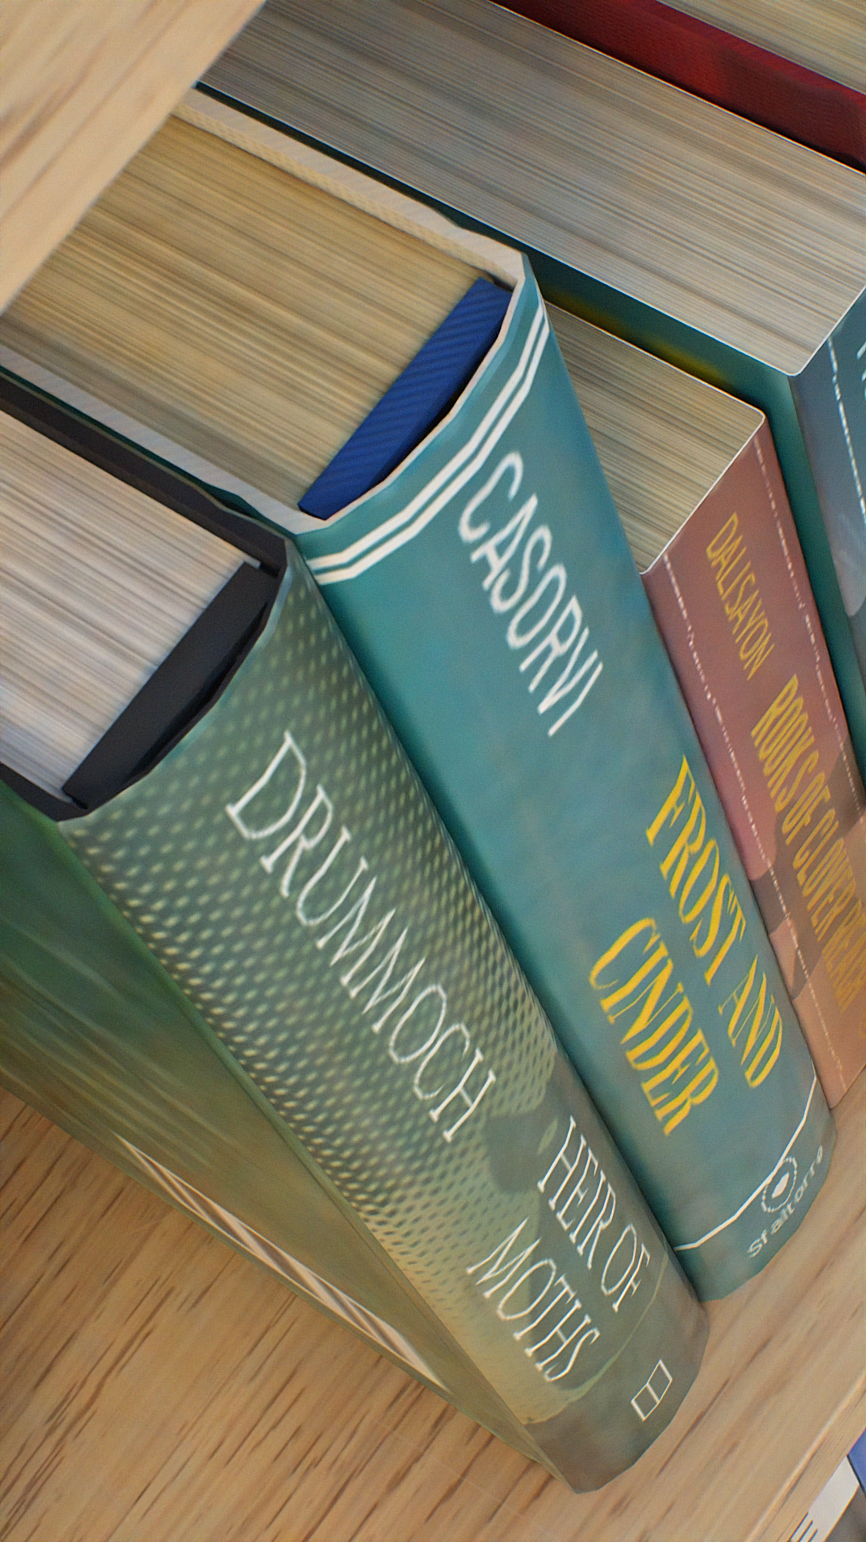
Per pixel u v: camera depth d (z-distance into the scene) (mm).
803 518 391
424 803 335
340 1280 453
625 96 382
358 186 312
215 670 290
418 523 302
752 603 389
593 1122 416
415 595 310
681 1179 456
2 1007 438
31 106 187
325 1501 502
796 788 430
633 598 352
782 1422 491
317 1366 512
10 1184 538
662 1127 439
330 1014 334
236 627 291
